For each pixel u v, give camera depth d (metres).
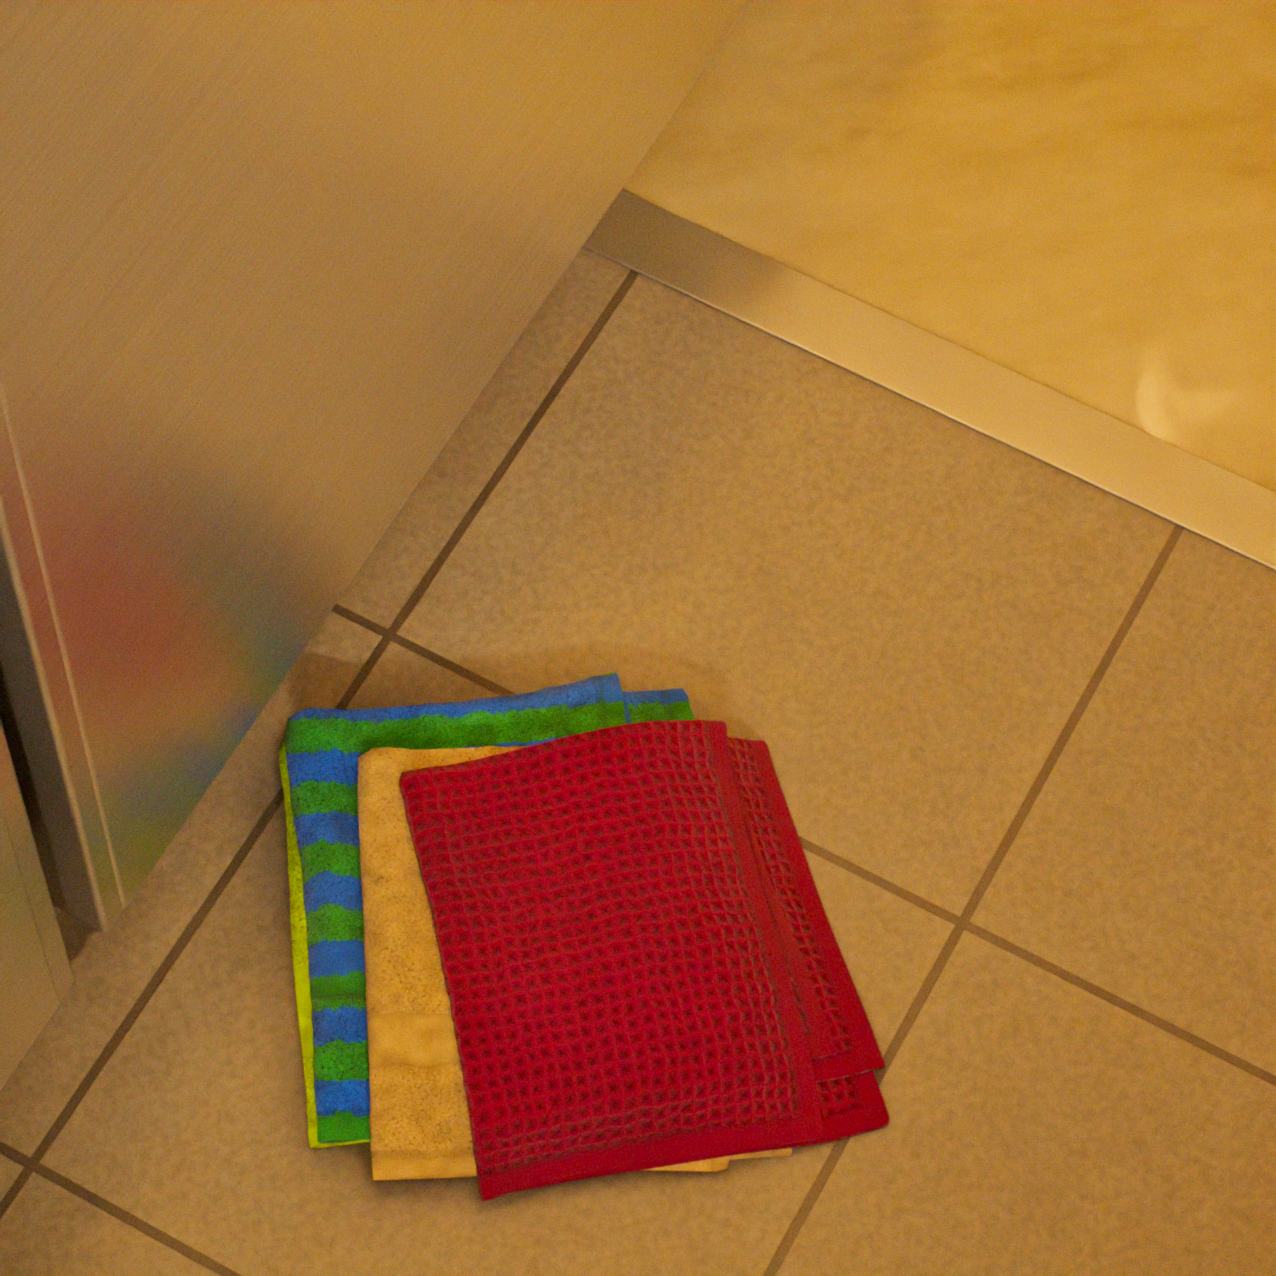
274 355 1.280
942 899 1.538
